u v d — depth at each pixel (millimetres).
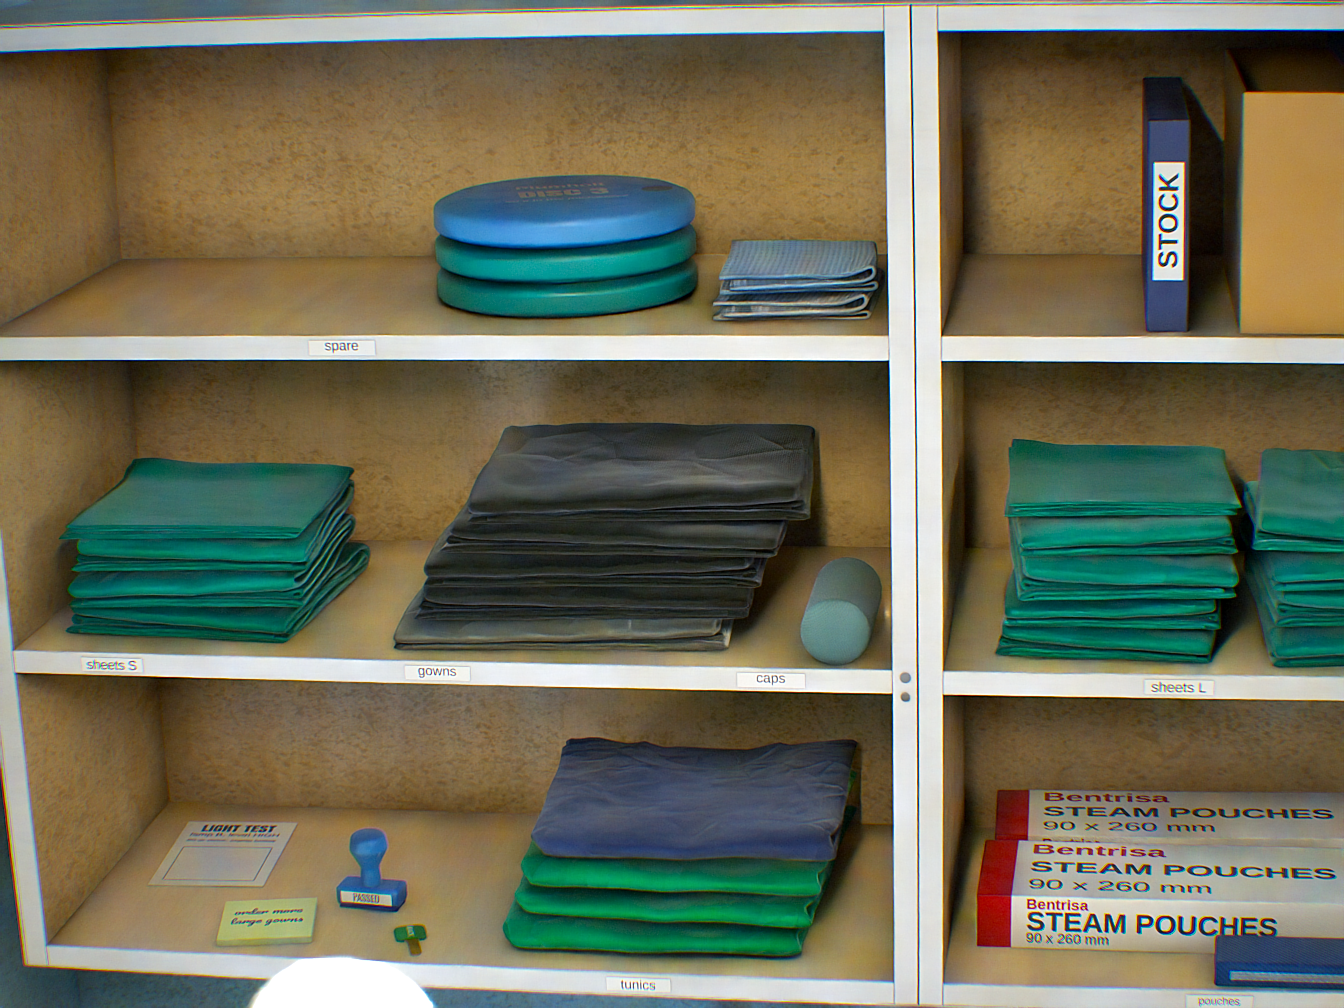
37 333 2030
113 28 1944
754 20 1871
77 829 2230
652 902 2104
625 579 2034
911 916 2034
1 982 2350
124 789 2341
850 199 2210
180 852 2339
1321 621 1951
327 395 2327
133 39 1944
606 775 2211
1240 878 2100
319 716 2410
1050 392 2227
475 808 2411
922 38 1856
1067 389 2225
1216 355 1884
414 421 2321
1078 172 2175
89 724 2258
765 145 2209
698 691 2347
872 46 2173
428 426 2320
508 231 1994
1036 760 2316
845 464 2272
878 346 1920
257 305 2101
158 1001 2525
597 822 2117
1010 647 2005
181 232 2307
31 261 2122
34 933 2159
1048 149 2173
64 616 2174
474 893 2240
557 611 2052
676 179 2228
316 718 2411
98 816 2279
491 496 2025
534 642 2055
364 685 2395
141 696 2383
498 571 2037
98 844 2278
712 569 2024
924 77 1863
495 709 2382
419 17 1907
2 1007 2352
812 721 2338
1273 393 2198
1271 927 2060
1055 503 1993
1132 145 2162
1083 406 2226
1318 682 1936
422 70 2236
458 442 2320
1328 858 2129
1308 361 1874
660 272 2040
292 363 2324
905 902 2032
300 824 2396
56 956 2162
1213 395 2207
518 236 1992
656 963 2100
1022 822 2229
